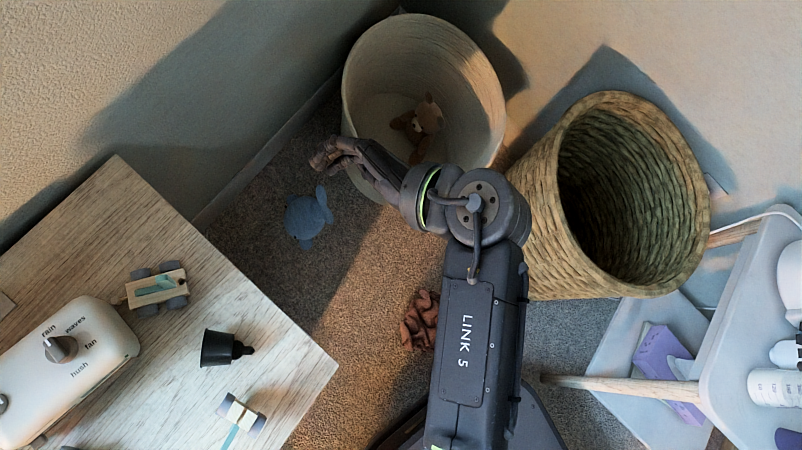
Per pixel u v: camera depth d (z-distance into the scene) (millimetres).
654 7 944
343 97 1057
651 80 1056
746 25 862
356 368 1229
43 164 524
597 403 1412
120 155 648
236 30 687
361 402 1214
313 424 1170
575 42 1114
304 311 1222
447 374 418
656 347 1221
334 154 572
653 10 950
